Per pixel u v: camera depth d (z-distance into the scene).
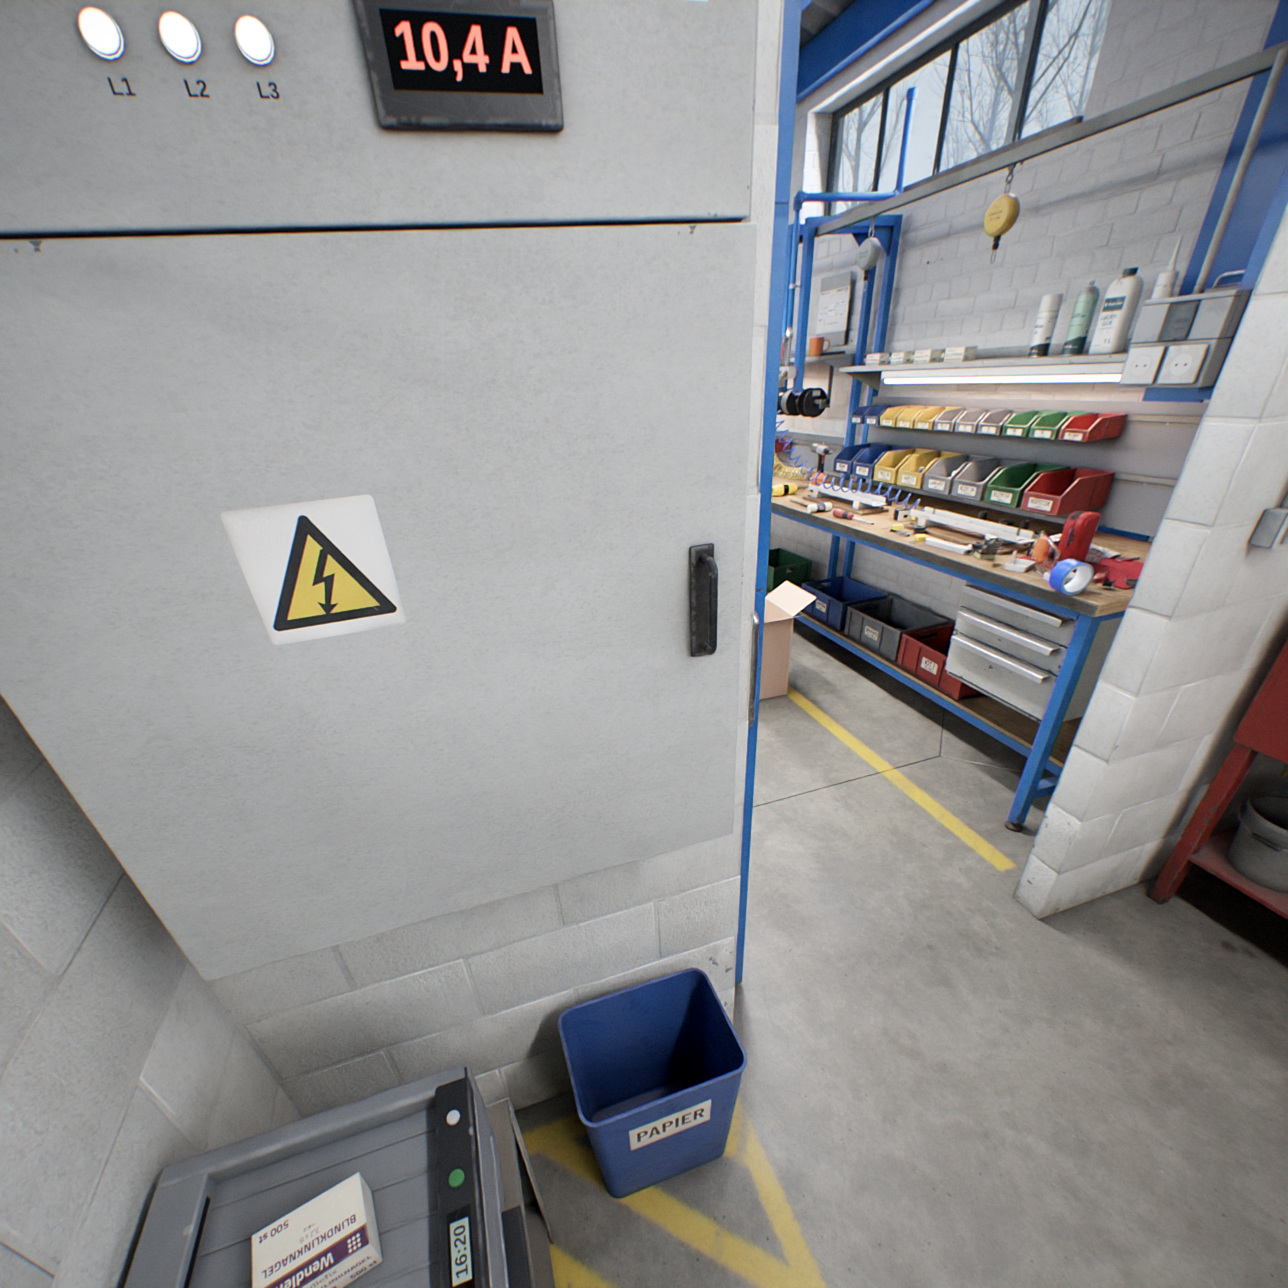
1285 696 1.421
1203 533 1.208
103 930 0.767
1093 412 2.139
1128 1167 1.255
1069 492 2.090
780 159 0.767
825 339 3.333
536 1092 1.428
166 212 0.418
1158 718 1.467
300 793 0.662
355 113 0.423
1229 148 1.712
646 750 0.783
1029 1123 1.338
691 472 0.622
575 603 0.653
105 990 0.748
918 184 2.680
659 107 0.472
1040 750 1.960
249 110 0.407
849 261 3.210
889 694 3.043
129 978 0.796
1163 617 1.310
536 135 0.458
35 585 0.498
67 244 0.411
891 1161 1.294
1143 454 2.018
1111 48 1.928
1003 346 2.487
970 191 2.485
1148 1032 1.493
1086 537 1.813
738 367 0.586
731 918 1.329
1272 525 1.201
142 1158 0.748
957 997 1.608
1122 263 2.026
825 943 1.785
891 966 1.703
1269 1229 1.154
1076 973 1.644
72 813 0.759
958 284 2.625
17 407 0.443
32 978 0.644
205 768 0.616
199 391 0.470
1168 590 1.288
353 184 0.440
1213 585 1.281
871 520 2.632
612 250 0.508
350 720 0.639
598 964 1.263
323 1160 0.752
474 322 0.503
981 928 1.792
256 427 0.492
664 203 0.503
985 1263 1.140
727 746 0.823
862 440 3.301
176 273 0.434
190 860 0.661
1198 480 1.196
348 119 0.423
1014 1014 1.557
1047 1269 1.127
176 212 0.419
